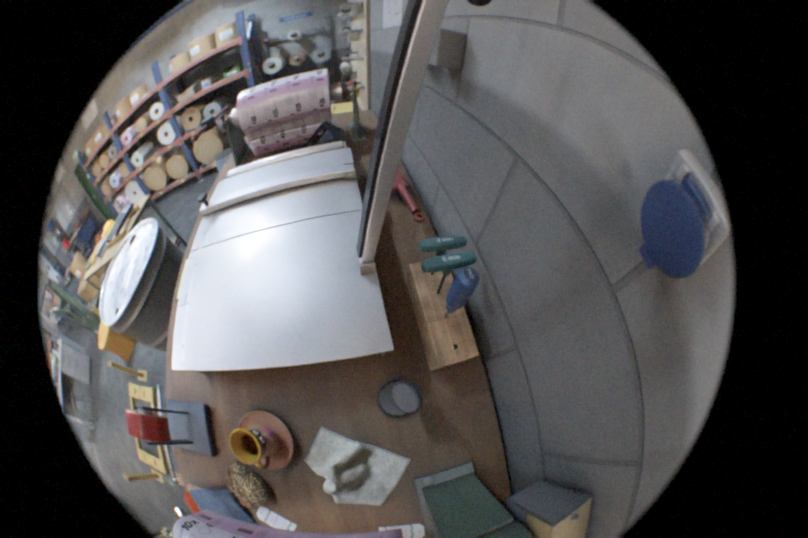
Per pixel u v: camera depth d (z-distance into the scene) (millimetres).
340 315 357
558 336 217
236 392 366
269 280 384
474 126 294
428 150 509
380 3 372
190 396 341
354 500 265
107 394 710
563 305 207
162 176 1851
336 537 152
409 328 451
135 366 1008
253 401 362
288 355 321
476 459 316
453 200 452
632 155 75
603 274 144
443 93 340
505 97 197
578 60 67
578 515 64
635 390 91
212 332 329
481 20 132
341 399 380
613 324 133
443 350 359
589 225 152
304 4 868
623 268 118
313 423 353
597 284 153
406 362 417
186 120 1432
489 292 382
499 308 355
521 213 256
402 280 503
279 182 487
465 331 375
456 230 472
